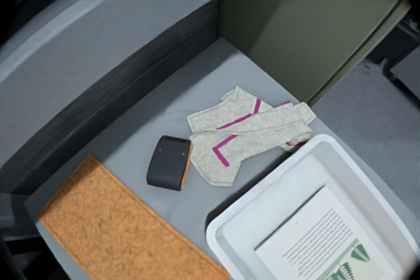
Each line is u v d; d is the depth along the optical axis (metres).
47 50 0.148
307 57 0.540
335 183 0.474
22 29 0.150
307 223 0.435
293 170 0.484
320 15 0.425
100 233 0.443
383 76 1.599
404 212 0.457
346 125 1.476
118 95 0.647
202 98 0.538
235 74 0.558
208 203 0.467
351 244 0.421
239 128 0.490
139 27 0.200
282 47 0.585
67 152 0.655
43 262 1.168
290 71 0.630
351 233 0.427
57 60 0.161
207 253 0.438
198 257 0.432
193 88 0.546
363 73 1.602
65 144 0.621
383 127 1.474
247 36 0.666
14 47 0.145
